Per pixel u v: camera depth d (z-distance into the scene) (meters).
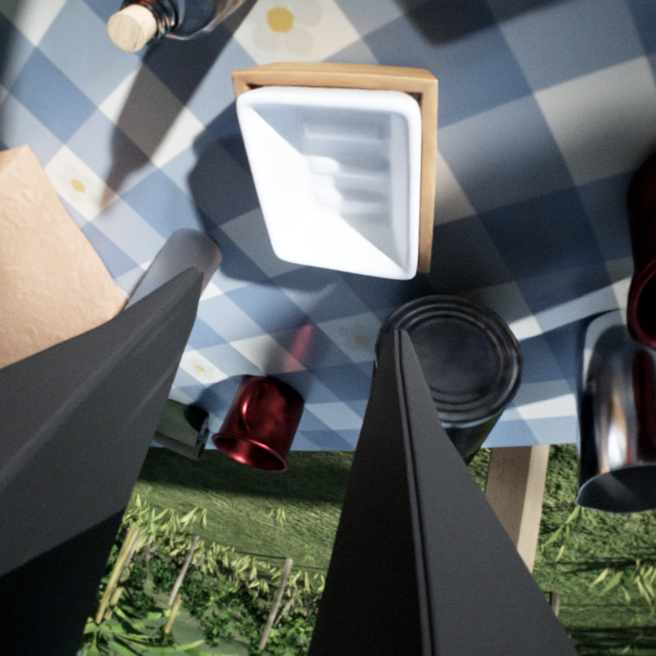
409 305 0.354
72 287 0.435
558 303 0.327
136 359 0.073
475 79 0.223
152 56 0.265
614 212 0.253
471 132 0.248
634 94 0.196
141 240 0.422
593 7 0.173
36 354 0.062
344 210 0.294
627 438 0.257
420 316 0.348
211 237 0.390
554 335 0.354
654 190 0.202
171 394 0.704
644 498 0.293
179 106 0.292
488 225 0.295
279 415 0.535
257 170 0.252
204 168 0.331
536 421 0.459
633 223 0.218
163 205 0.375
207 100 0.283
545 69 0.205
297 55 0.242
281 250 0.302
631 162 0.225
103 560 0.083
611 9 0.170
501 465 0.893
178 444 0.742
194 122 0.300
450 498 0.060
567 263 0.296
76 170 0.370
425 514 0.057
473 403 0.309
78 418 0.058
